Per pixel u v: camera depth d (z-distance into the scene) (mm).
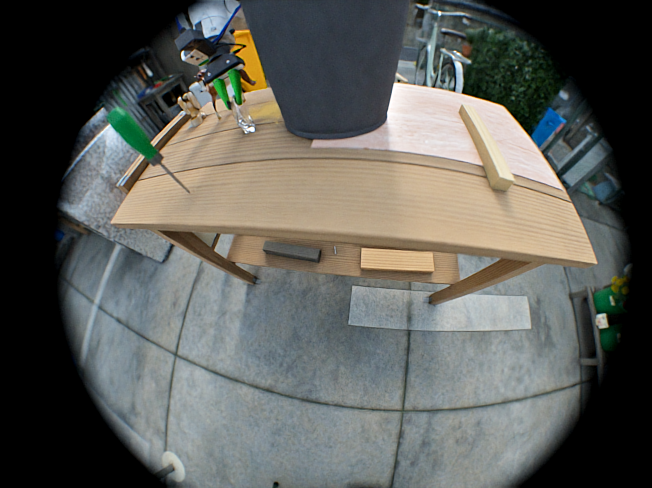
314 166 290
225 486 516
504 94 959
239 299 968
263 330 895
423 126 333
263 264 766
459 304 893
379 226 236
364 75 208
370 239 241
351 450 633
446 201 249
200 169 322
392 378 773
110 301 978
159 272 1067
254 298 968
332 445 648
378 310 913
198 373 792
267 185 279
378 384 766
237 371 805
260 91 495
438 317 876
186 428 648
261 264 767
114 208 655
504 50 790
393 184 265
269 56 183
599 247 938
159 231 405
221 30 191
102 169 532
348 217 244
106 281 1062
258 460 605
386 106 294
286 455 624
